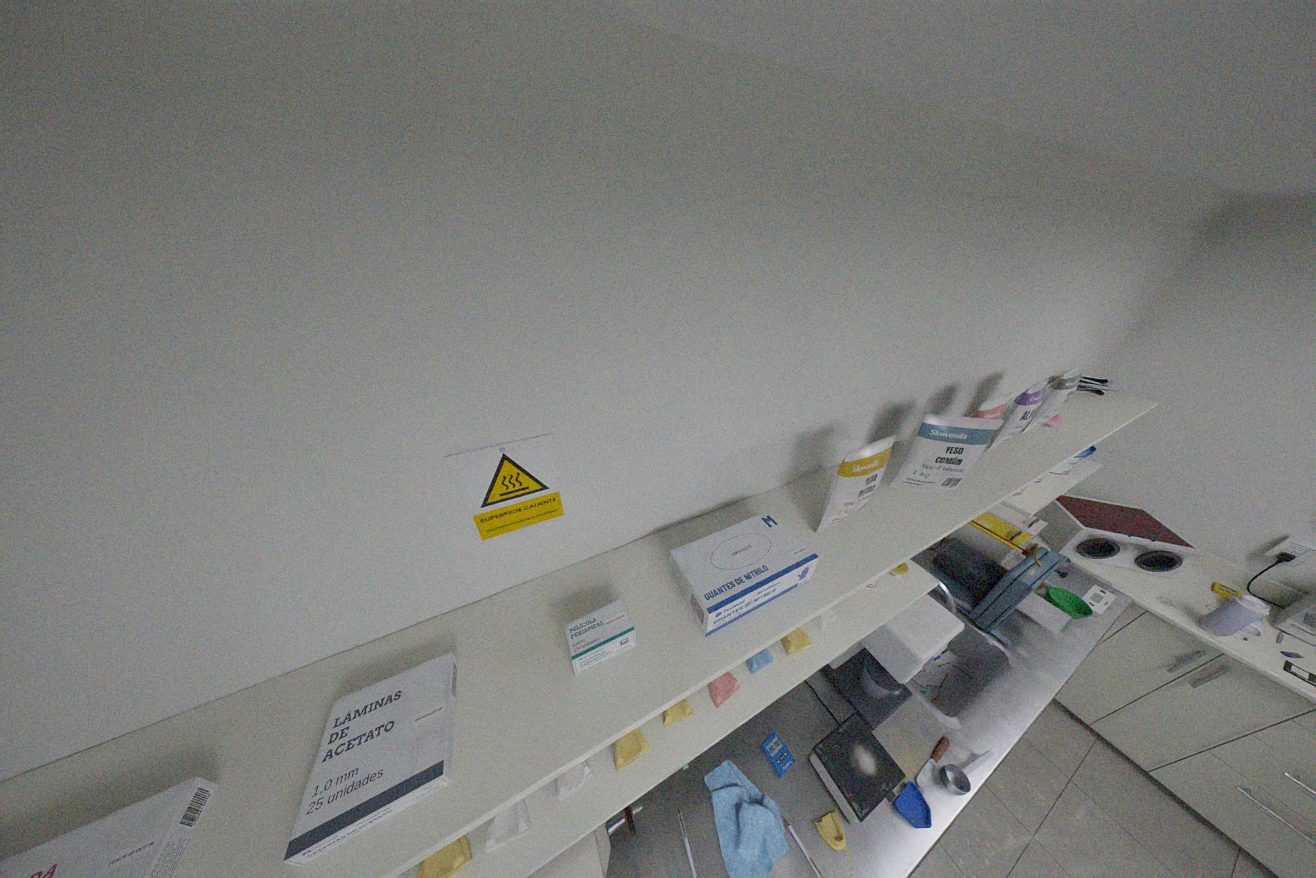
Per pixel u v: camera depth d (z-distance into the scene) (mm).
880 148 465
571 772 606
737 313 510
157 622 362
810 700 1117
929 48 282
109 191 226
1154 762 1510
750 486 759
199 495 326
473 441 422
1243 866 1334
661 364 493
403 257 309
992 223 690
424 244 311
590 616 484
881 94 368
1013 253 783
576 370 438
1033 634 1306
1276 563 1389
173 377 281
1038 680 1168
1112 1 227
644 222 388
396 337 335
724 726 674
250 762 381
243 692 440
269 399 315
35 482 274
